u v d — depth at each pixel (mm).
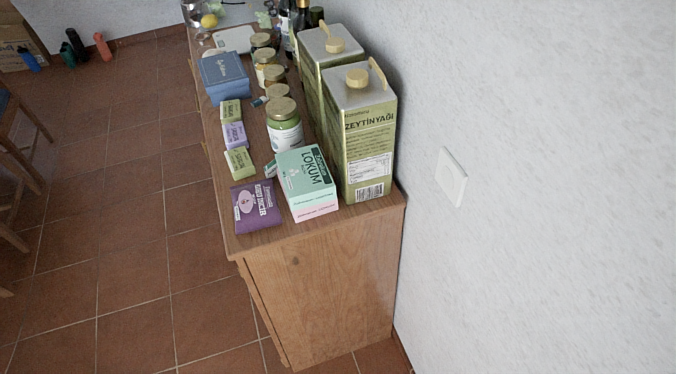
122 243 1942
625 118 354
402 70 800
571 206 457
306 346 1374
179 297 1739
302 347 1369
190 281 1790
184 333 1630
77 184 2227
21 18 3082
